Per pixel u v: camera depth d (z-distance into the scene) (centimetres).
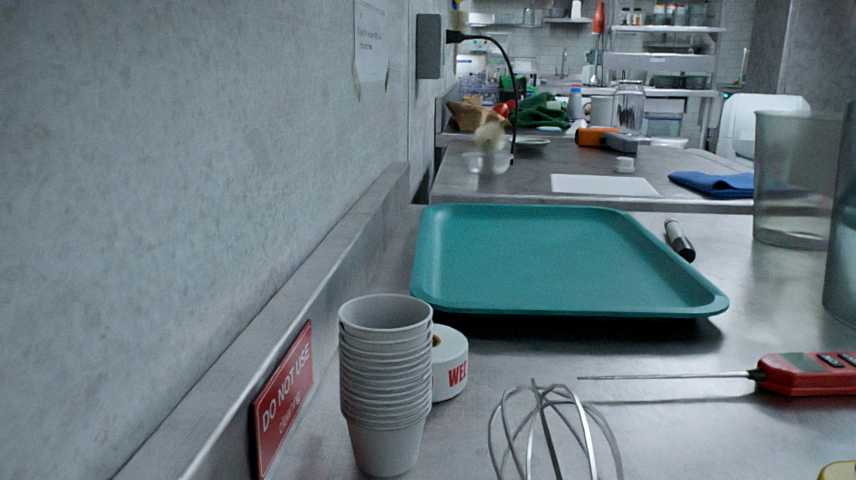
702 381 39.7
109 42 20.2
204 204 27.7
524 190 98.3
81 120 18.9
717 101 487.3
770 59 555.0
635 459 31.7
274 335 31.0
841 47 528.5
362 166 66.0
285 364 30.0
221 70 29.1
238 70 31.1
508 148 146.4
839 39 526.9
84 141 19.1
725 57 709.9
